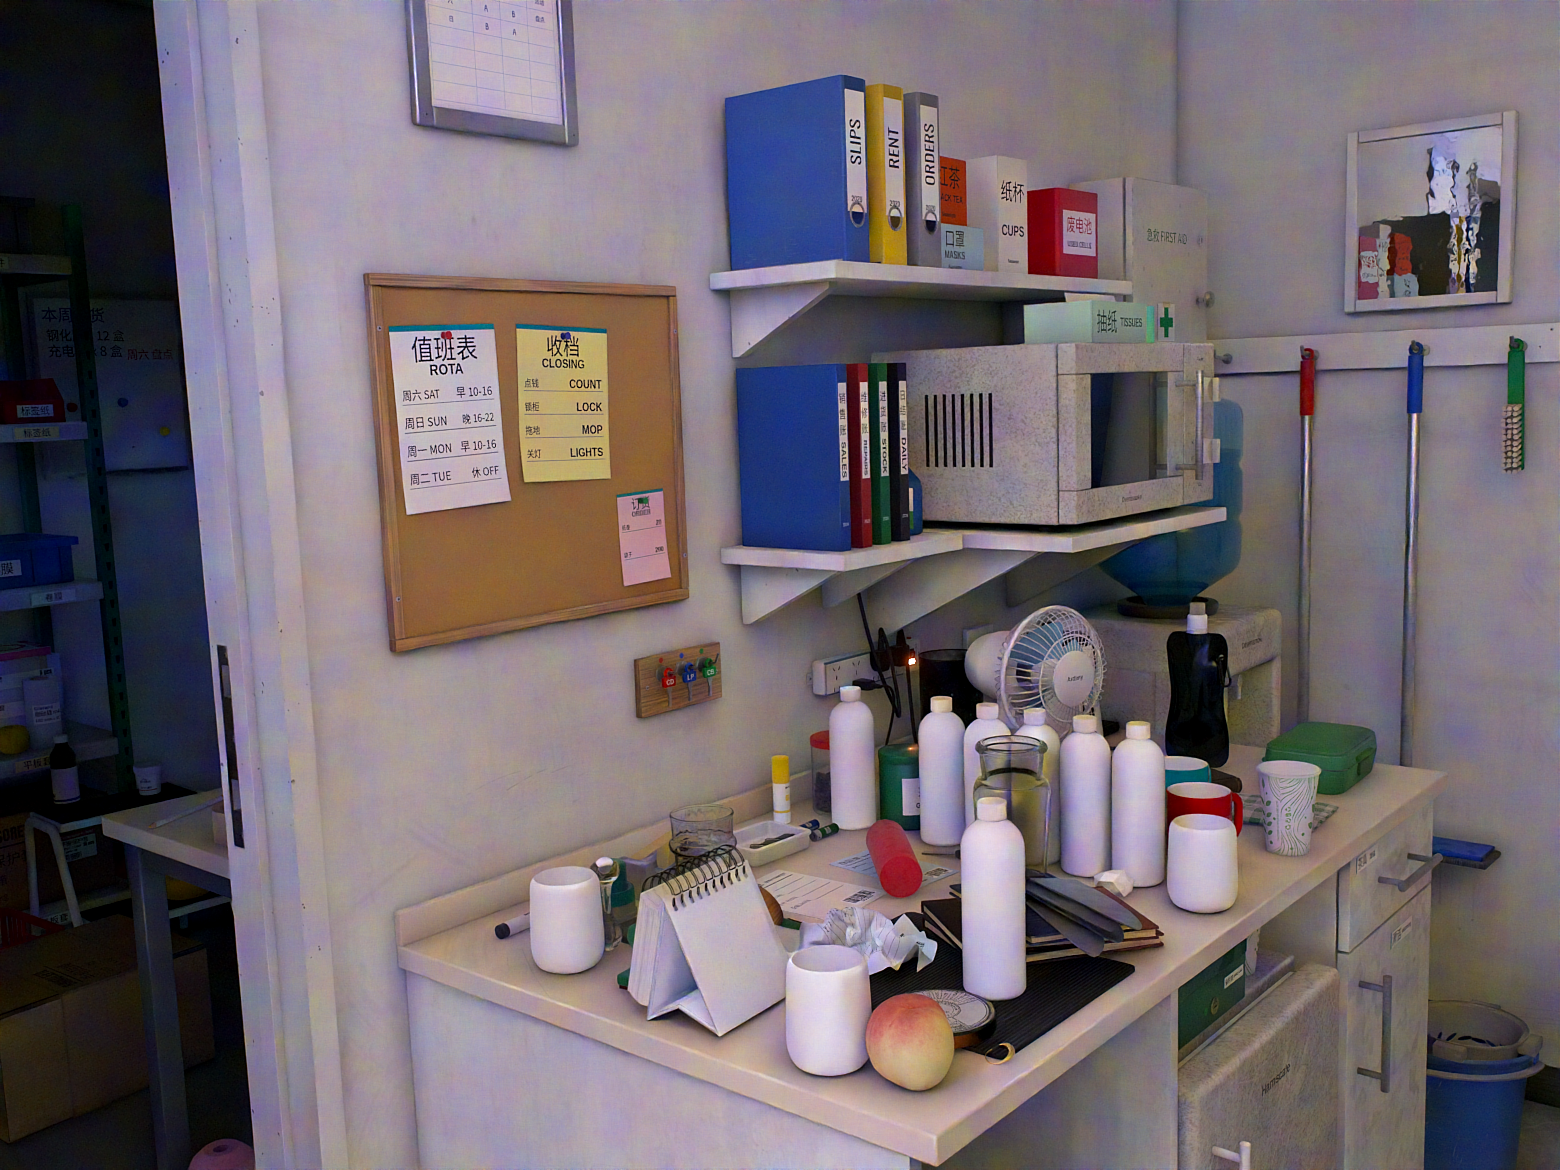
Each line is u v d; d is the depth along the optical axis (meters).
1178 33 3.069
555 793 1.887
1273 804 1.909
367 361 1.636
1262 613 2.750
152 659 4.507
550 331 1.819
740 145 2.020
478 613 1.763
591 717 1.927
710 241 2.042
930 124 2.056
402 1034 1.728
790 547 2.048
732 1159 1.407
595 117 1.868
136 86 4.361
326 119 1.579
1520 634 2.791
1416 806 2.174
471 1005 1.647
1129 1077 1.696
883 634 2.328
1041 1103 1.779
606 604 1.914
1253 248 3.025
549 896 1.581
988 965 1.474
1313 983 1.965
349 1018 1.671
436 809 1.746
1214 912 1.718
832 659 2.277
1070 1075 1.747
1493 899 2.884
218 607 1.633
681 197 1.993
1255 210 3.012
